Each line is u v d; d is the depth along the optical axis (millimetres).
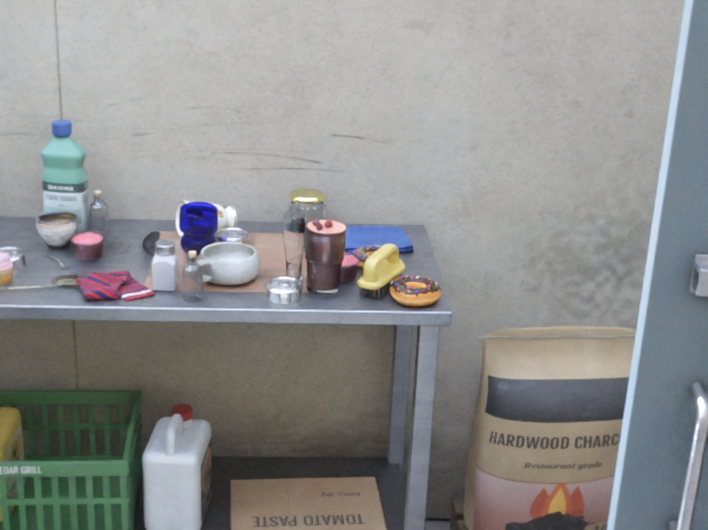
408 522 2440
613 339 2642
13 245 2475
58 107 2568
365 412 2906
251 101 2586
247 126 2607
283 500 2688
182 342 2805
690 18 1214
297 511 2648
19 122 2576
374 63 2567
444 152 2655
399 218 2711
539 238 2749
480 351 2857
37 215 2464
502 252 2758
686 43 1224
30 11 2485
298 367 2847
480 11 2535
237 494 2704
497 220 2726
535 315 2827
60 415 2735
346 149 2640
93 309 2193
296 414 2898
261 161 2640
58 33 2506
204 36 2525
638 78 2612
